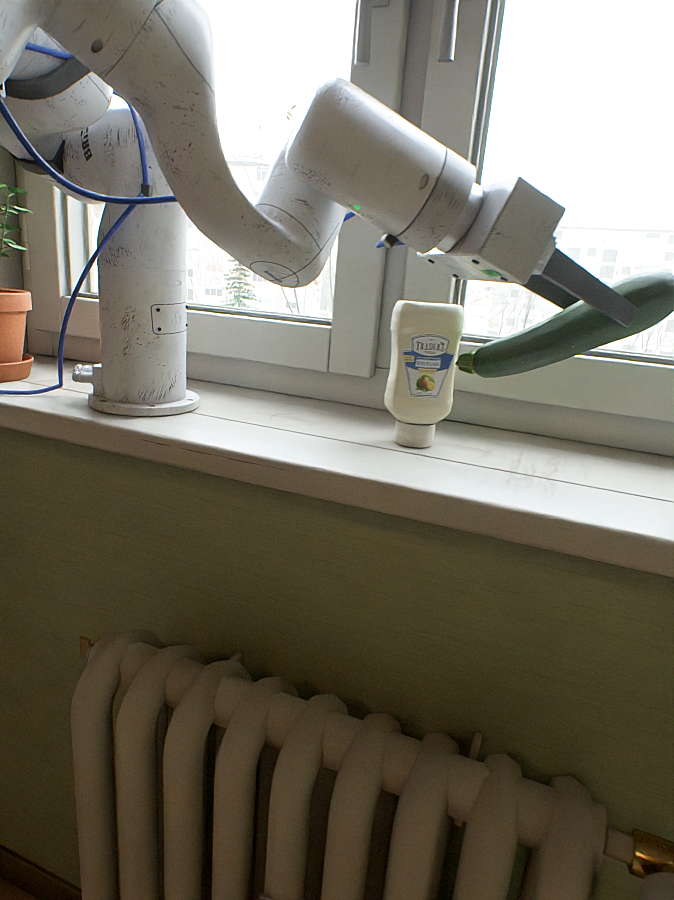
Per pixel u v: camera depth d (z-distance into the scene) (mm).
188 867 621
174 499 731
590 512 477
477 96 631
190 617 768
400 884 510
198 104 404
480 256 431
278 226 462
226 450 566
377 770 536
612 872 629
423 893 511
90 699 622
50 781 974
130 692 615
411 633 651
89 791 648
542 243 437
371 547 643
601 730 595
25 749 979
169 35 384
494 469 573
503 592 599
